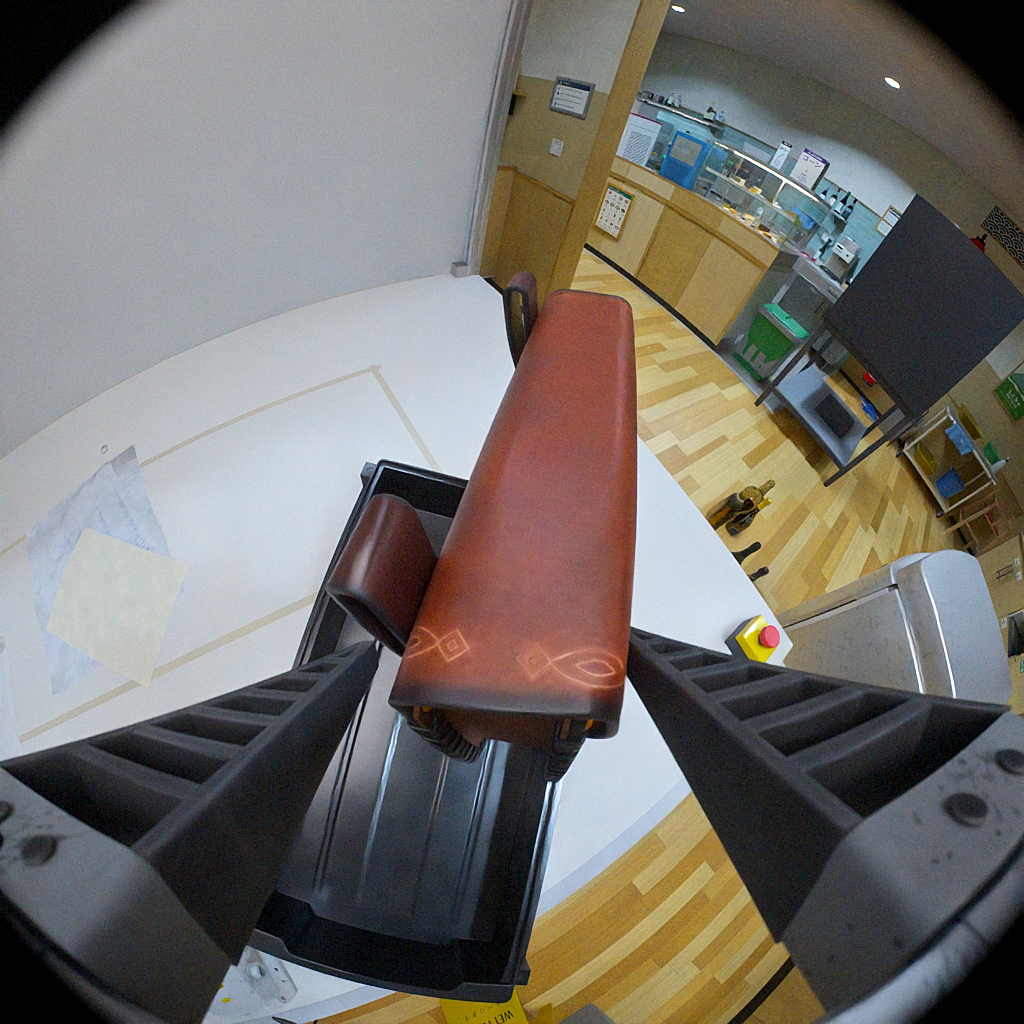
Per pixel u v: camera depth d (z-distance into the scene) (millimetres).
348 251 763
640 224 2587
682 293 2656
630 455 102
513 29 397
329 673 68
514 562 81
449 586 80
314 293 807
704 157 1903
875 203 2066
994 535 2261
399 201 717
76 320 427
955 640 588
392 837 204
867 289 1412
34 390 434
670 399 2236
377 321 827
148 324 570
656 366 2381
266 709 55
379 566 70
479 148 678
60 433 515
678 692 55
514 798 232
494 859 207
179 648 431
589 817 444
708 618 627
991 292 797
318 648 223
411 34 363
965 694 516
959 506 2606
